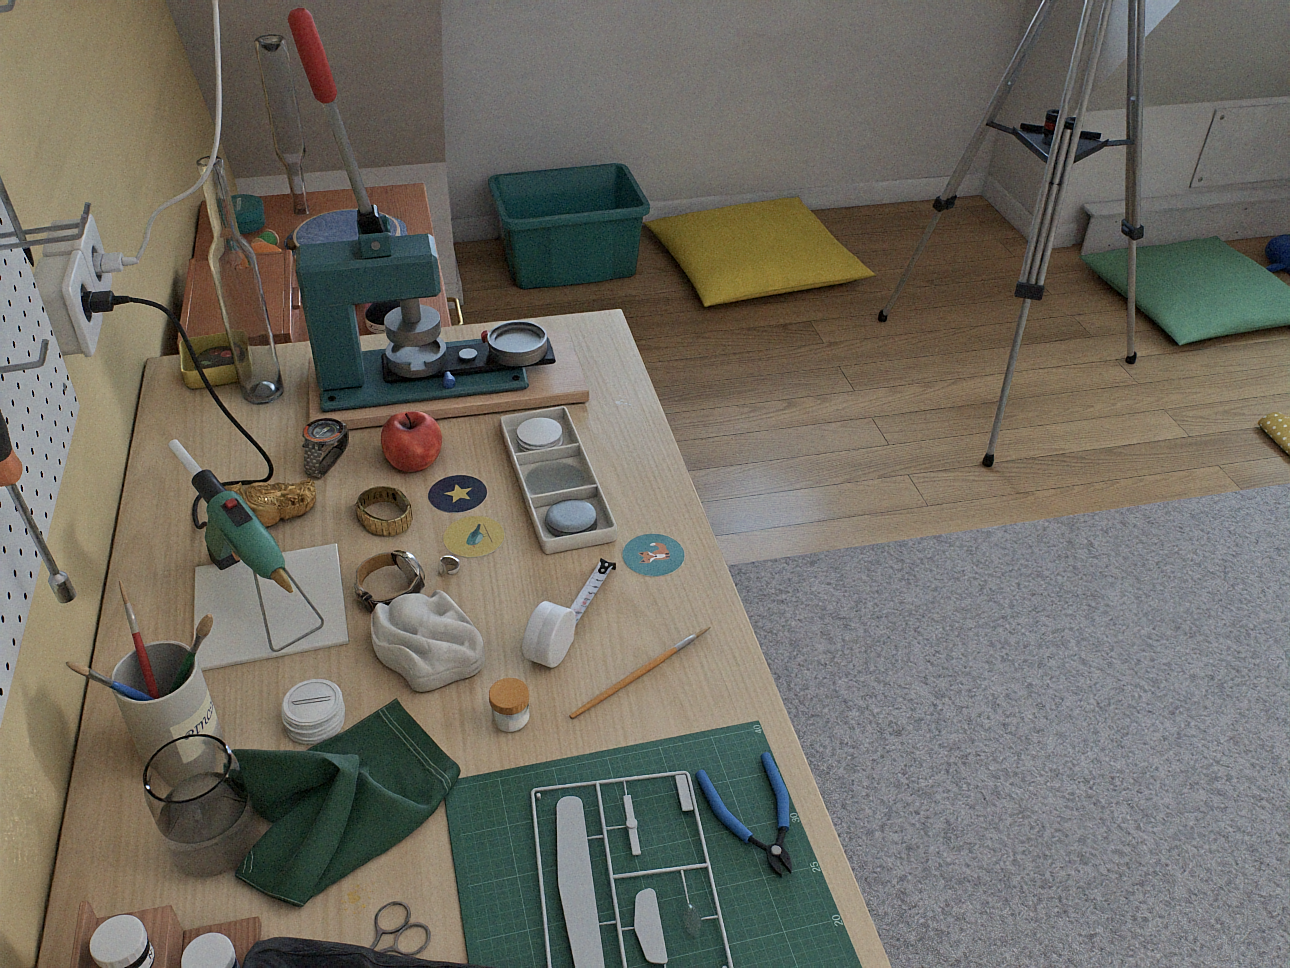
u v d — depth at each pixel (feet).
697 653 3.817
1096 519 8.079
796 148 11.270
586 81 10.398
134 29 5.877
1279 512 8.164
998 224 11.509
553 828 3.286
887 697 6.820
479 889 3.136
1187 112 10.555
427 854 3.227
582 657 3.797
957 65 11.088
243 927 3.010
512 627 3.896
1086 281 10.654
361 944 3.020
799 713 6.719
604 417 4.822
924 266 10.830
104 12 5.246
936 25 10.786
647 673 3.748
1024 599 7.463
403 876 3.174
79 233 3.105
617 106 10.608
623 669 3.759
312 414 4.694
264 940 2.914
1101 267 10.505
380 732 3.541
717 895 3.131
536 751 3.503
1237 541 7.922
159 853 3.218
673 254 10.638
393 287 4.510
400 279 4.495
